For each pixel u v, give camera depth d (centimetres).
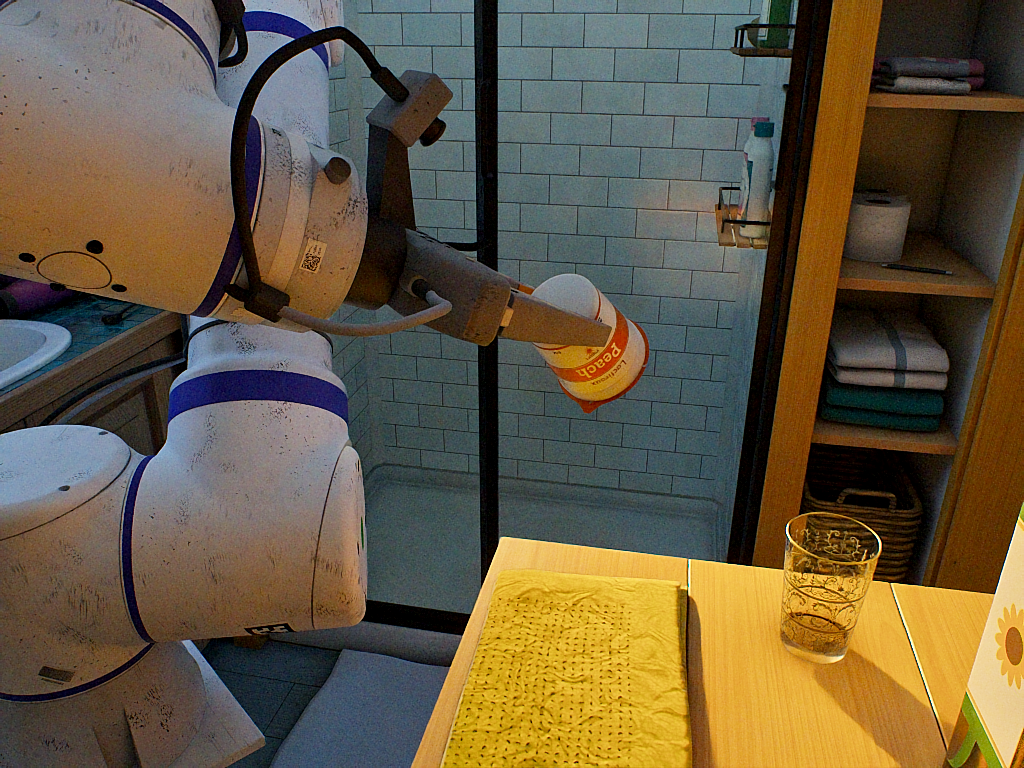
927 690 55.3
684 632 59.8
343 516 64.3
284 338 71.3
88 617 62.2
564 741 50.0
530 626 59.7
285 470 65.8
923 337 149.4
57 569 60.9
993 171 138.0
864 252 144.5
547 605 61.8
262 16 83.1
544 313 43.4
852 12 115.7
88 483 62.1
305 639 188.2
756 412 149.1
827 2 118.0
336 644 186.8
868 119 162.2
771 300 140.6
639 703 52.6
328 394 71.4
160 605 62.6
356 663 180.9
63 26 32.7
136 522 62.3
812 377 138.0
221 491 64.0
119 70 32.9
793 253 133.0
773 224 135.6
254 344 70.1
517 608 61.6
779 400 140.8
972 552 143.3
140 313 153.0
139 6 34.7
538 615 60.8
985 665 43.6
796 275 131.9
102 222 32.2
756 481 150.3
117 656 66.9
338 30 37.4
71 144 30.8
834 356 146.8
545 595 62.7
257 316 38.5
